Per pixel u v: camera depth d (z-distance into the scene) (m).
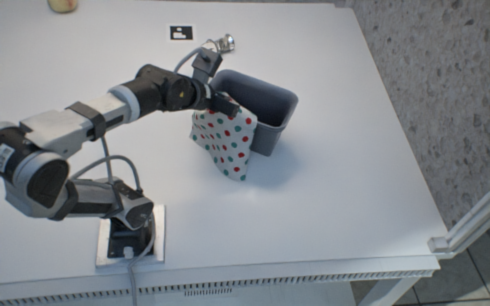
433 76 1.031
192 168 1.040
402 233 0.980
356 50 1.369
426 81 1.060
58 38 1.283
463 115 0.926
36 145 0.529
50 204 0.556
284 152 1.094
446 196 0.993
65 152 0.558
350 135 1.148
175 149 1.071
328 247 0.943
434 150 1.034
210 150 1.067
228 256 0.910
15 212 0.934
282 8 1.474
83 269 0.870
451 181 0.973
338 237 0.960
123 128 1.098
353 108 1.211
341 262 0.927
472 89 0.897
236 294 1.490
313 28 1.421
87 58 1.243
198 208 0.974
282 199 1.008
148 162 1.040
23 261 0.871
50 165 0.517
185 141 1.089
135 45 1.295
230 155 0.994
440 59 1.003
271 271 0.901
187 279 0.877
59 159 0.525
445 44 0.984
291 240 0.945
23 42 1.258
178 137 1.095
